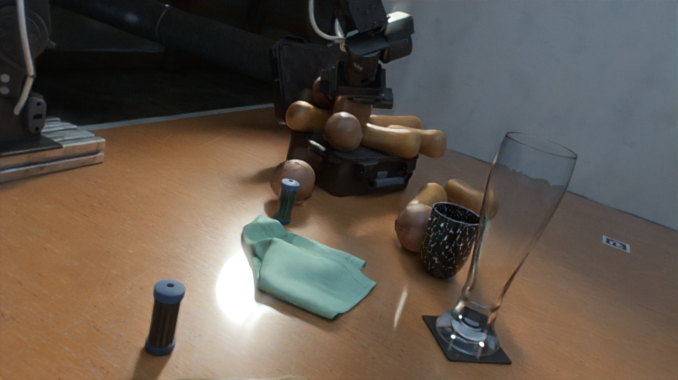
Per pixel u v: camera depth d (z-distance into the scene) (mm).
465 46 1522
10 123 734
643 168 1394
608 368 684
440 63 1569
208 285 631
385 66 1639
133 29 2206
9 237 622
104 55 5095
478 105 1544
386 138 1062
